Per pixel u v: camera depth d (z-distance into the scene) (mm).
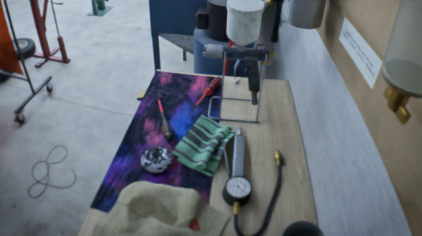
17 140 1460
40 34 2361
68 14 3606
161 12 1442
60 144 1504
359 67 374
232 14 626
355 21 408
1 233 819
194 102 818
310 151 578
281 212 453
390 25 298
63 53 2409
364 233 254
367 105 329
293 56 906
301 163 577
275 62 1258
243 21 616
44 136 1545
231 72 1095
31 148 1423
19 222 916
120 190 503
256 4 633
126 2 4112
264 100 825
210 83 884
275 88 883
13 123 1600
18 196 1066
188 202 460
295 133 679
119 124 1751
